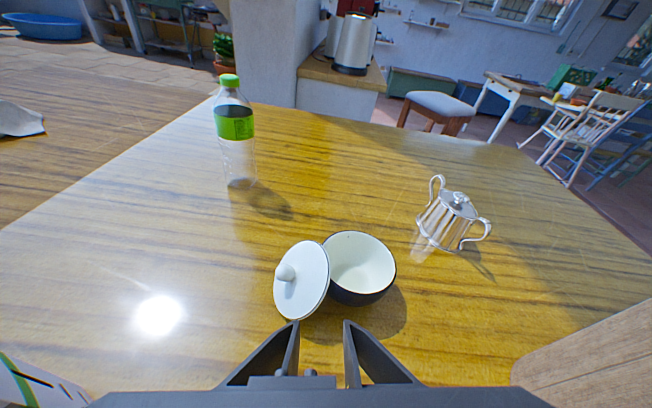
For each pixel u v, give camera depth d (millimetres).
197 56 4442
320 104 1152
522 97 2550
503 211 575
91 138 536
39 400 149
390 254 332
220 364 258
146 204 414
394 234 454
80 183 427
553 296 401
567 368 227
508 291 394
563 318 371
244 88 1046
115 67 3323
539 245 498
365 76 1130
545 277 431
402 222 485
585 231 565
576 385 212
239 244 381
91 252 332
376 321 321
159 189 447
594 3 3578
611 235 569
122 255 335
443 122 2032
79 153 490
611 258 503
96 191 418
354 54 1047
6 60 2907
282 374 63
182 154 544
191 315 290
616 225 2218
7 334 249
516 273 428
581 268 465
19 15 3831
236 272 343
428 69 4303
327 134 751
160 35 4265
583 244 525
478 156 808
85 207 388
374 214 490
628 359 184
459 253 443
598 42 3875
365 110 1155
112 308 283
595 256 499
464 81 4251
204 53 4401
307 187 524
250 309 307
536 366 261
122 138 555
